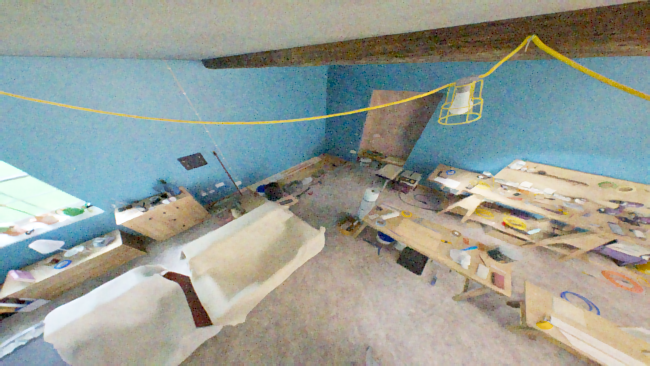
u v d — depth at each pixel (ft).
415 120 10.187
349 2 1.202
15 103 4.248
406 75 8.144
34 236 5.802
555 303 4.586
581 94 5.457
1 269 5.698
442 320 5.439
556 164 6.780
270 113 9.541
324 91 11.511
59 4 1.150
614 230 5.449
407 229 5.817
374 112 11.348
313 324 5.402
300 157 13.847
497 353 4.793
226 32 2.038
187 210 8.076
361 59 2.747
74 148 5.319
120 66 5.046
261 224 6.334
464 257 4.727
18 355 4.459
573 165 6.507
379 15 1.500
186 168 8.035
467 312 5.608
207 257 5.216
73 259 6.088
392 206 6.822
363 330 5.259
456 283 6.370
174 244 8.004
